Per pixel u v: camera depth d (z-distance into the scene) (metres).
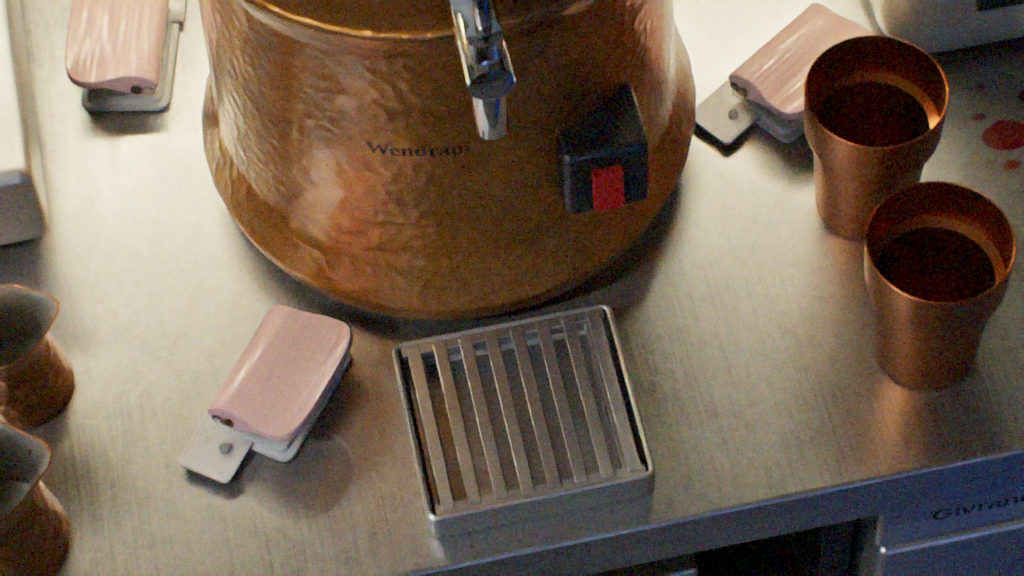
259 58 1.320
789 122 1.508
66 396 1.431
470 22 1.194
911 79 1.438
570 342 1.416
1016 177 1.490
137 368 1.445
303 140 1.351
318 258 1.423
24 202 1.444
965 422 1.404
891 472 1.389
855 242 1.470
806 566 1.589
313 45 1.281
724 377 1.426
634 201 1.378
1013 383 1.416
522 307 1.438
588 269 1.430
